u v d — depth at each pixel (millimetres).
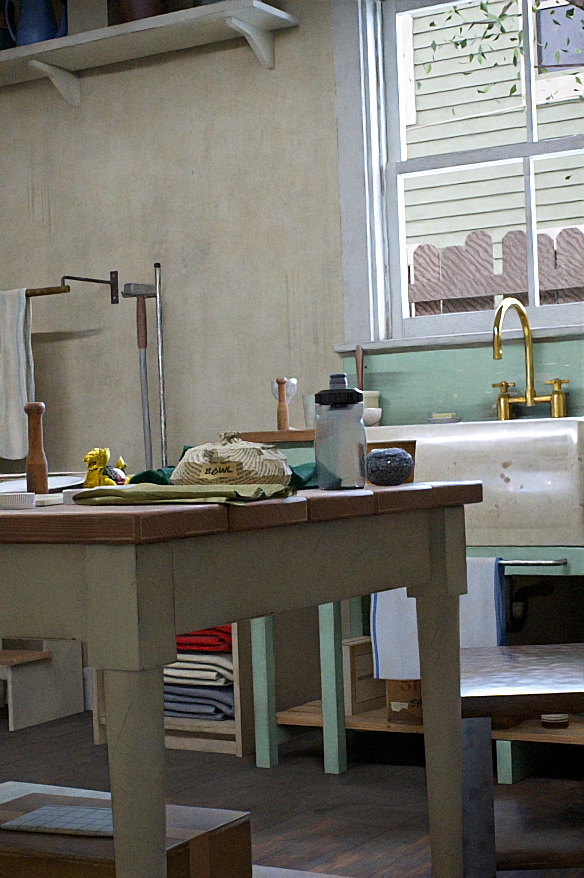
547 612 4386
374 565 2199
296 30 4785
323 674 4076
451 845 2368
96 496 1887
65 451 5293
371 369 4650
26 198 5365
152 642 1702
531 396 4311
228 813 2136
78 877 1936
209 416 4979
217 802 3782
